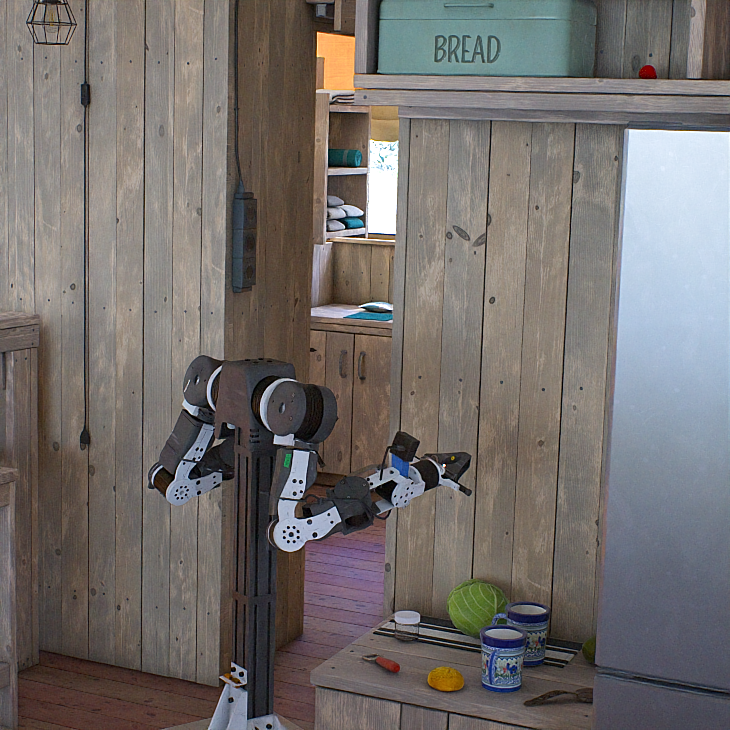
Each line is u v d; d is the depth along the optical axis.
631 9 3.180
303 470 2.712
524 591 3.455
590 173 3.263
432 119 3.397
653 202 2.579
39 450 4.743
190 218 4.408
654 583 2.667
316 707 3.194
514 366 3.393
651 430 2.633
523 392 3.392
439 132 3.394
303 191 4.787
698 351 2.581
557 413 3.366
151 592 4.638
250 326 4.554
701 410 2.592
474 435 3.455
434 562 3.539
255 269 4.472
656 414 2.626
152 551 4.616
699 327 2.575
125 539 4.652
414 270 3.463
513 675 3.084
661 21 3.158
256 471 2.875
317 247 7.263
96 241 4.553
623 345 2.634
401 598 3.587
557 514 3.397
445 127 3.386
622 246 2.611
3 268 4.708
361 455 6.976
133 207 4.482
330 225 6.833
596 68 3.228
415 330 3.482
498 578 3.477
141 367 4.545
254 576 2.907
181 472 2.998
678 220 2.565
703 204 2.545
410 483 2.770
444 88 3.090
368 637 3.396
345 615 5.285
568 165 3.281
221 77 4.305
